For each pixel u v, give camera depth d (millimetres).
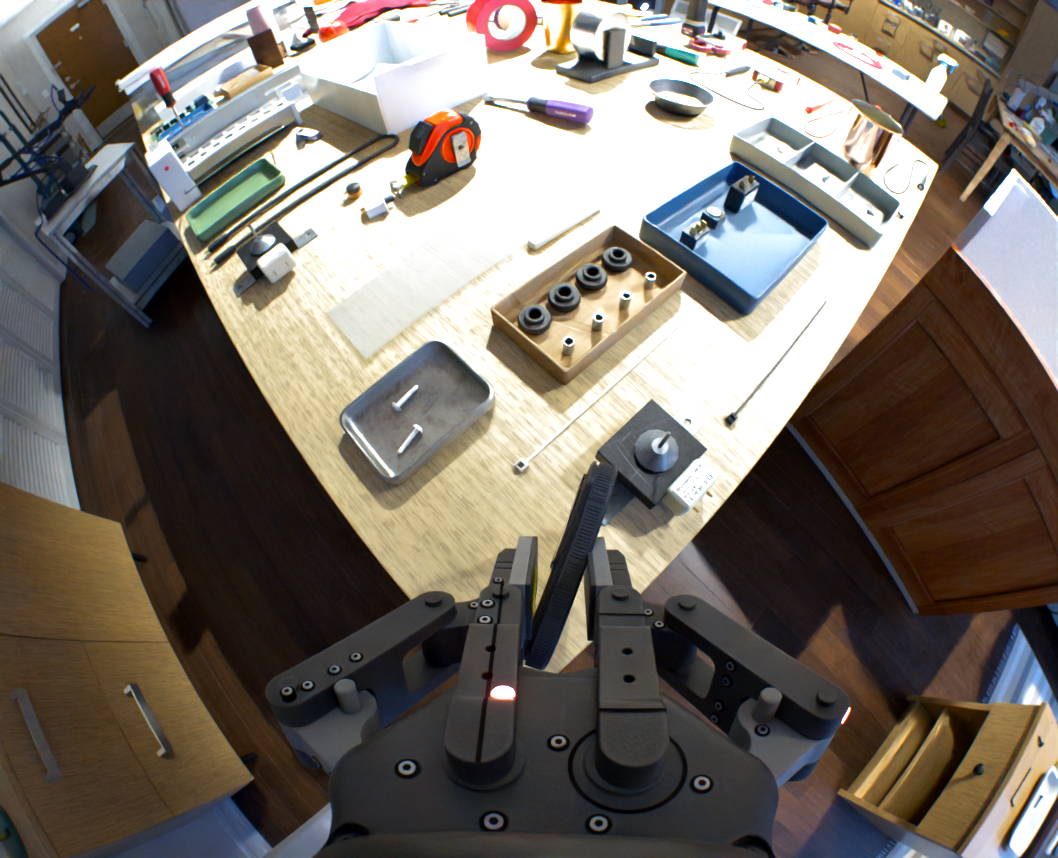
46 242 1596
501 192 444
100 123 2592
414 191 453
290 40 754
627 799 56
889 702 862
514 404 350
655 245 397
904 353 677
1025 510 498
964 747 615
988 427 543
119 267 1282
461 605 123
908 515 839
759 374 353
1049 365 609
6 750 215
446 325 379
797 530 1072
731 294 365
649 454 293
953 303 508
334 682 82
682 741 68
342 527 1124
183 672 839
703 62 608
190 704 772
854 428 917
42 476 999
